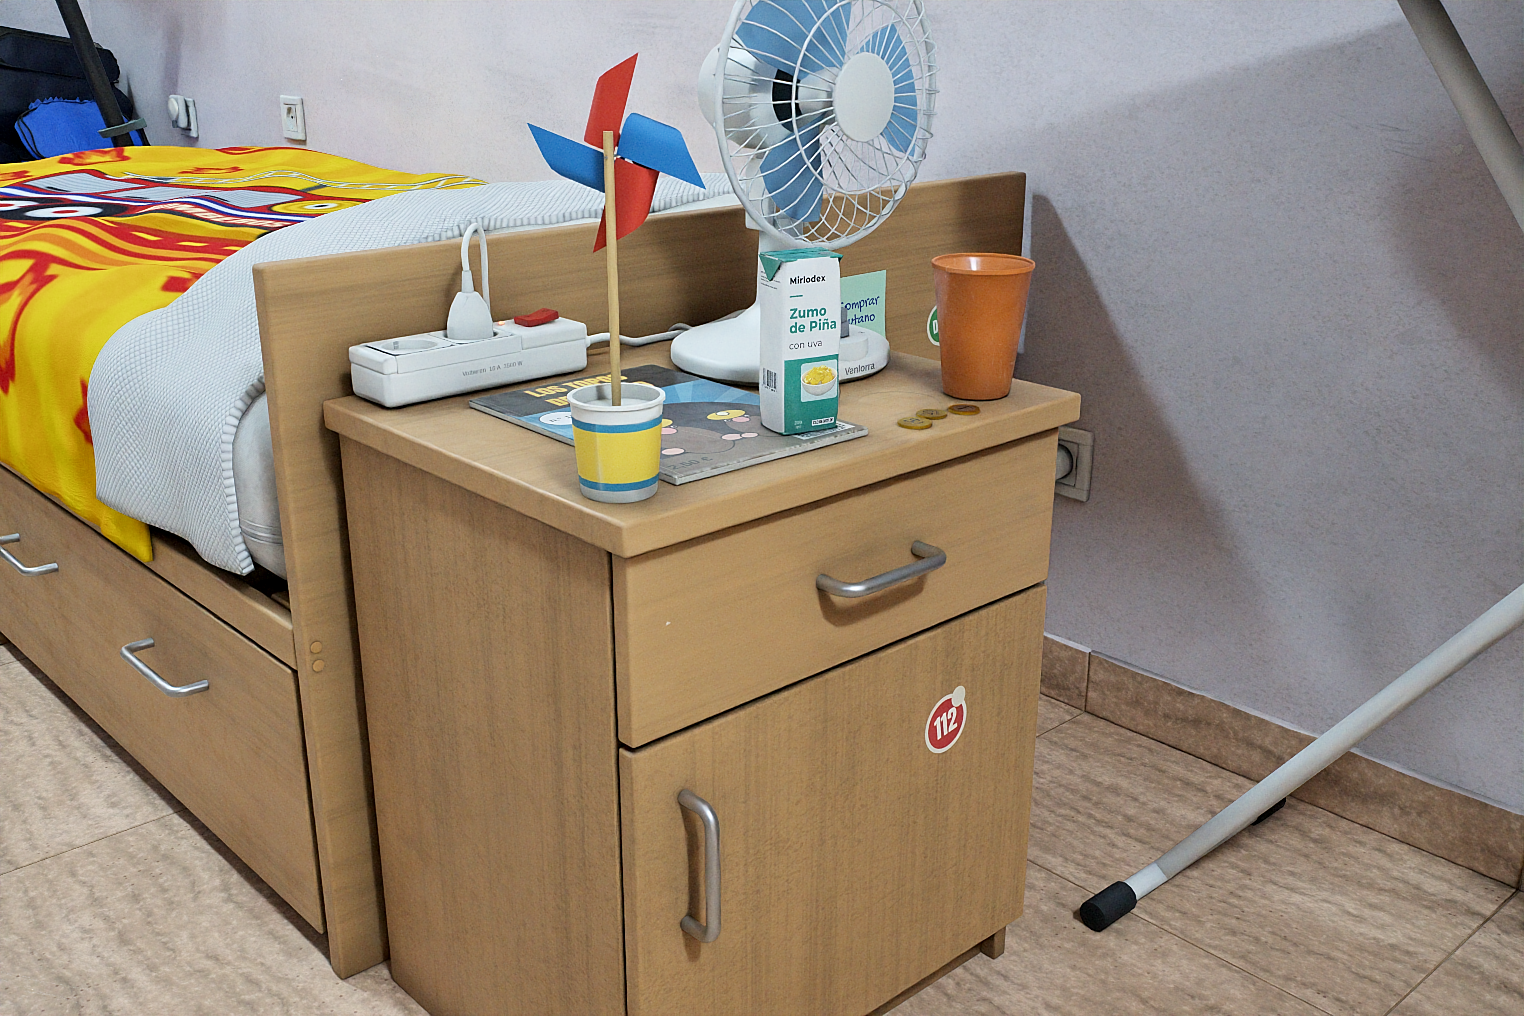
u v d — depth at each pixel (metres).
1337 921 1.369
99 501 1.452
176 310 1.336
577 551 0.908
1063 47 1.583
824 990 1.118
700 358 1.156
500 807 1.061
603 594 0.897
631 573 0.879
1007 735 1.200
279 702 1.242
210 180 2.400
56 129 3.201
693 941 1.001
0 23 3.453
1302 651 1.537
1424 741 1.460
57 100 3.292
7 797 1.574
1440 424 1.376
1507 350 1.316
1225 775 1.623
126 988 1.274
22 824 1.524
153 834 1.506
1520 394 1.317
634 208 0.853
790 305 0.969
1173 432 1.592
